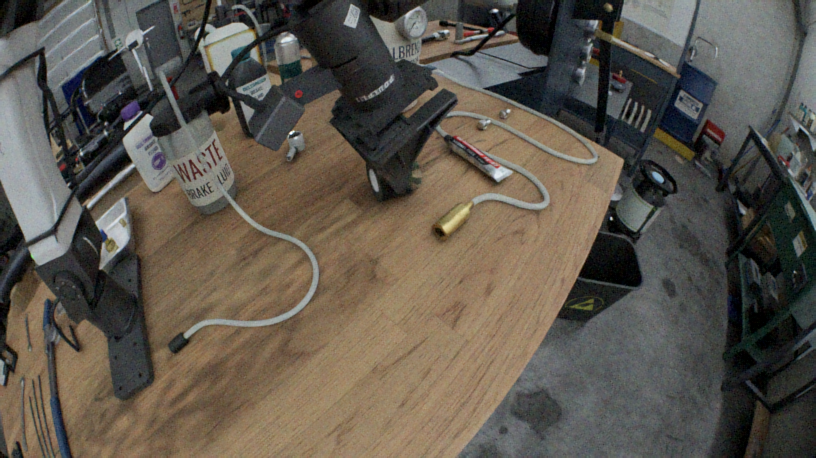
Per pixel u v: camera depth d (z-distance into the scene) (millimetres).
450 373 223
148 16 3433
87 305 142
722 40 1384
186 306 248
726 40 1333
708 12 1314
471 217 336
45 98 69
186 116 237
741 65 1333
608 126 716
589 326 1143
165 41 4260
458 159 409
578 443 811
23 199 64
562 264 294
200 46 547
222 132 483
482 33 1236
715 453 551
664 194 1135
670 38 1057
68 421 107
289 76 640
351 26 169
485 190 367
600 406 898
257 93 409
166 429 160
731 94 1678
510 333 246
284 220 330
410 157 291
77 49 2137
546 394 963
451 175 385
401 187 317
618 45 1375
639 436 770
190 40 4523
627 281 960
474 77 772
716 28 1358
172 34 4299
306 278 280
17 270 170
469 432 190
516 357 231
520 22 528
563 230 326
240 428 179
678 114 2136
